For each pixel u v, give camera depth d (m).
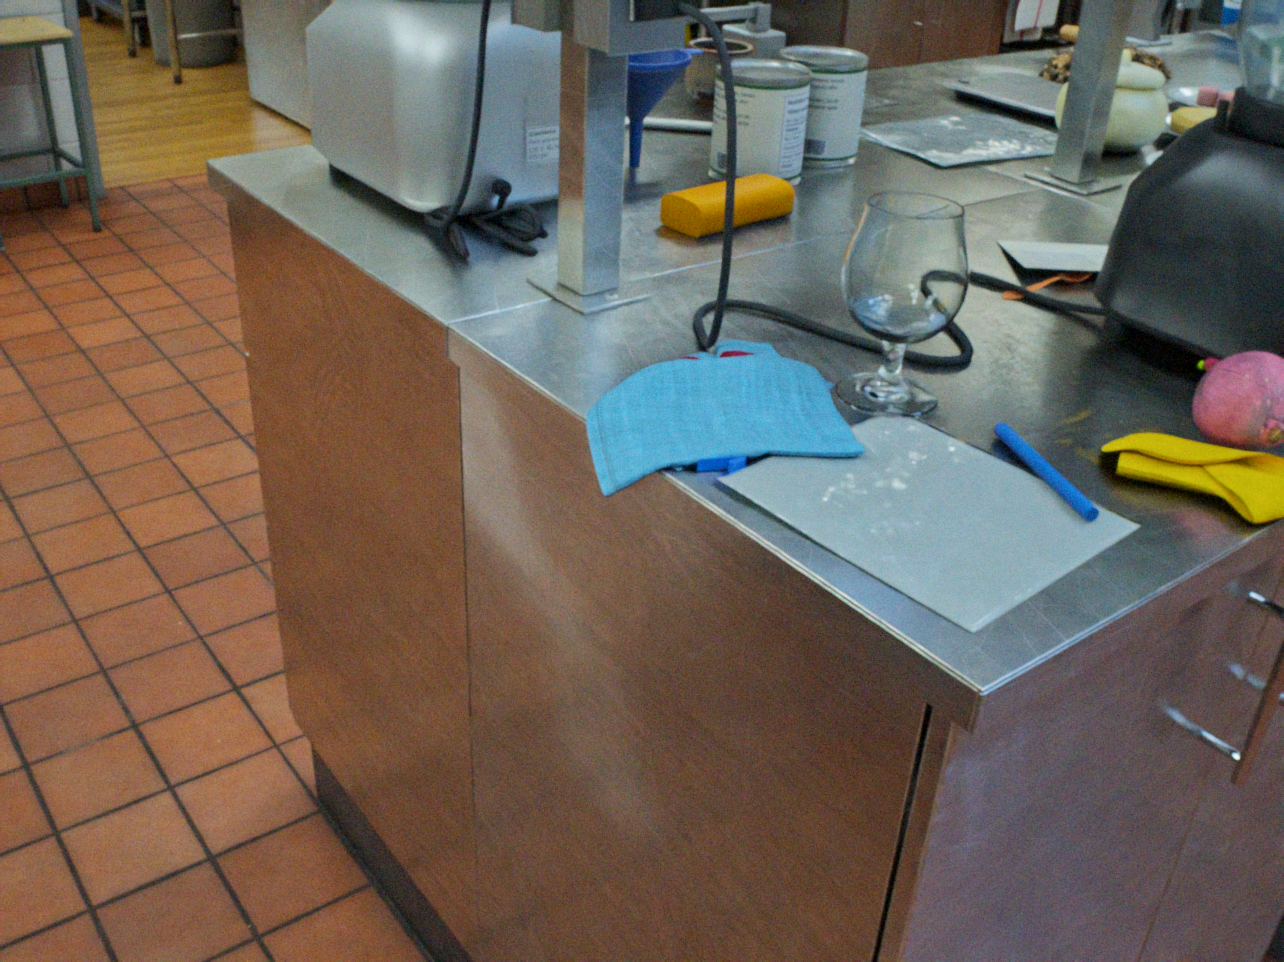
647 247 1.180
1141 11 2.277
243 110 5.119
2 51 3.705
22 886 1.604
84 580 2.205
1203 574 0.745
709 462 0.808
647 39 0.921
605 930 1.099
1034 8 5.131
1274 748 1.076
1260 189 0.914
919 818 0.716
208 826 1.714
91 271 3.495
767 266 1.149
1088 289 1.137
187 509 2.425
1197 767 0.963
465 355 0.992
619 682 0.955
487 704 1.173
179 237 3.762
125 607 2.141
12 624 2.084
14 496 2.439
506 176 1.192
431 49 1.120
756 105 1.312
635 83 1.327
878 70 1.947
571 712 1.035
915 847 0.726
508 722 1.145
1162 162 0.983
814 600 0.720
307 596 1.536
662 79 1.329
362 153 1.229
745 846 0.872
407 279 1.084
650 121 1.557
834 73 1.388
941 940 0.792
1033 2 5.110
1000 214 1.320
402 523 1.220
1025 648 0.661
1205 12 7.045
